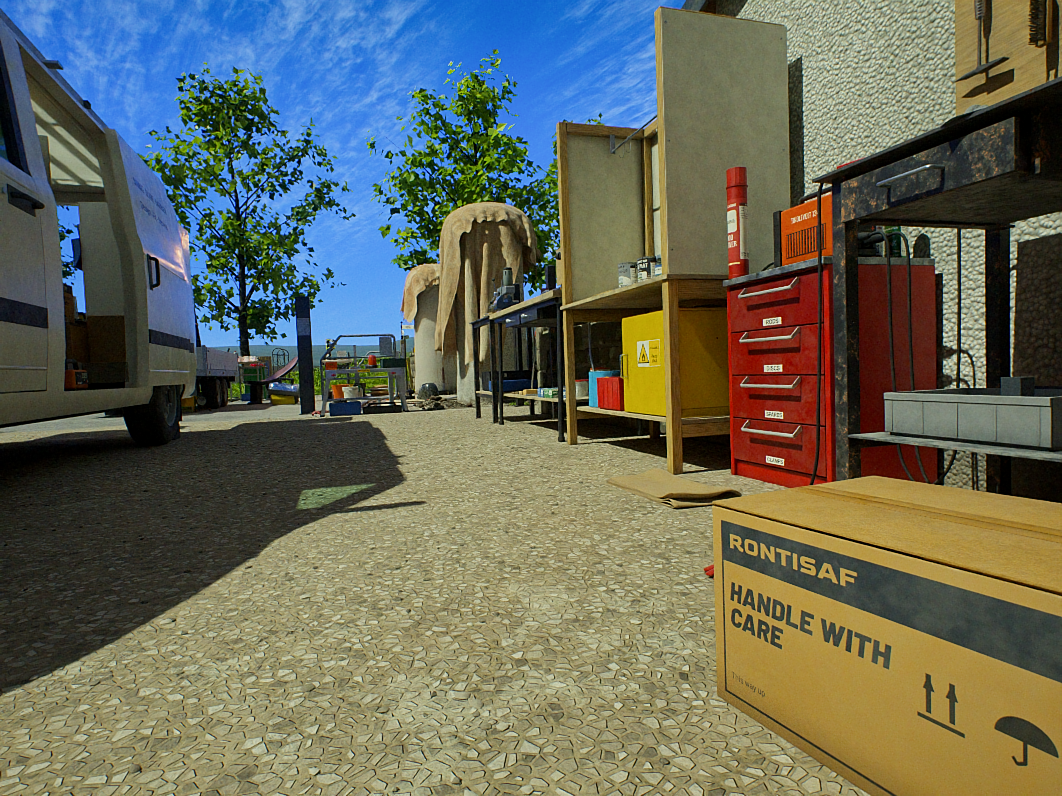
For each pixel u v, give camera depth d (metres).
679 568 1.298
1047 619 0.462
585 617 1.063
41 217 2.507
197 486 2.552
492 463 2.872
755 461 2.207
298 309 7.281
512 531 1.648
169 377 4.088
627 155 3.529
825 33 2.383
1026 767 0.480
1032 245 1.720
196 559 1.501
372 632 1.035
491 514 1.852
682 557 1.371
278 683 0.874
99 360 3.893
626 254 3.547
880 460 1.924
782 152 2.485
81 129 3.686
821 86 2.414
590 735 0.722
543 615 1.078
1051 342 1.686
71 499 2.368
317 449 3.703
